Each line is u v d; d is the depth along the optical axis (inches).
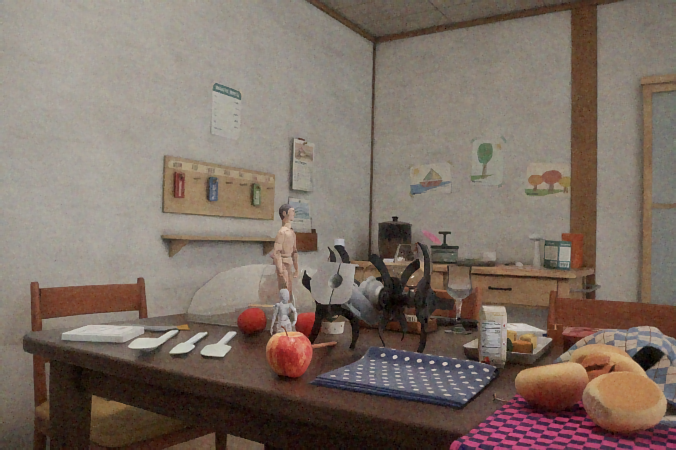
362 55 165.65
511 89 148.69
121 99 96.01
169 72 104.83
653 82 128.64
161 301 103.72
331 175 151.99
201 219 112.10
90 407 47.34
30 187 82.67
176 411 39.96
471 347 41.60
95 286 72.79
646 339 33.94
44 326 84.61
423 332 40.62
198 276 111.51
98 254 92.53
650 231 128.56
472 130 154.07
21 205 81.54
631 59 133.27
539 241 143.47
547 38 144.08
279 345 34.21
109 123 94.07
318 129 146.61
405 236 150.58
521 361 39.82
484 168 151.79
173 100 105.74
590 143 137.28
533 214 144.53
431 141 160.43
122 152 96.33
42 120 84.12
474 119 153.87
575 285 125.54
